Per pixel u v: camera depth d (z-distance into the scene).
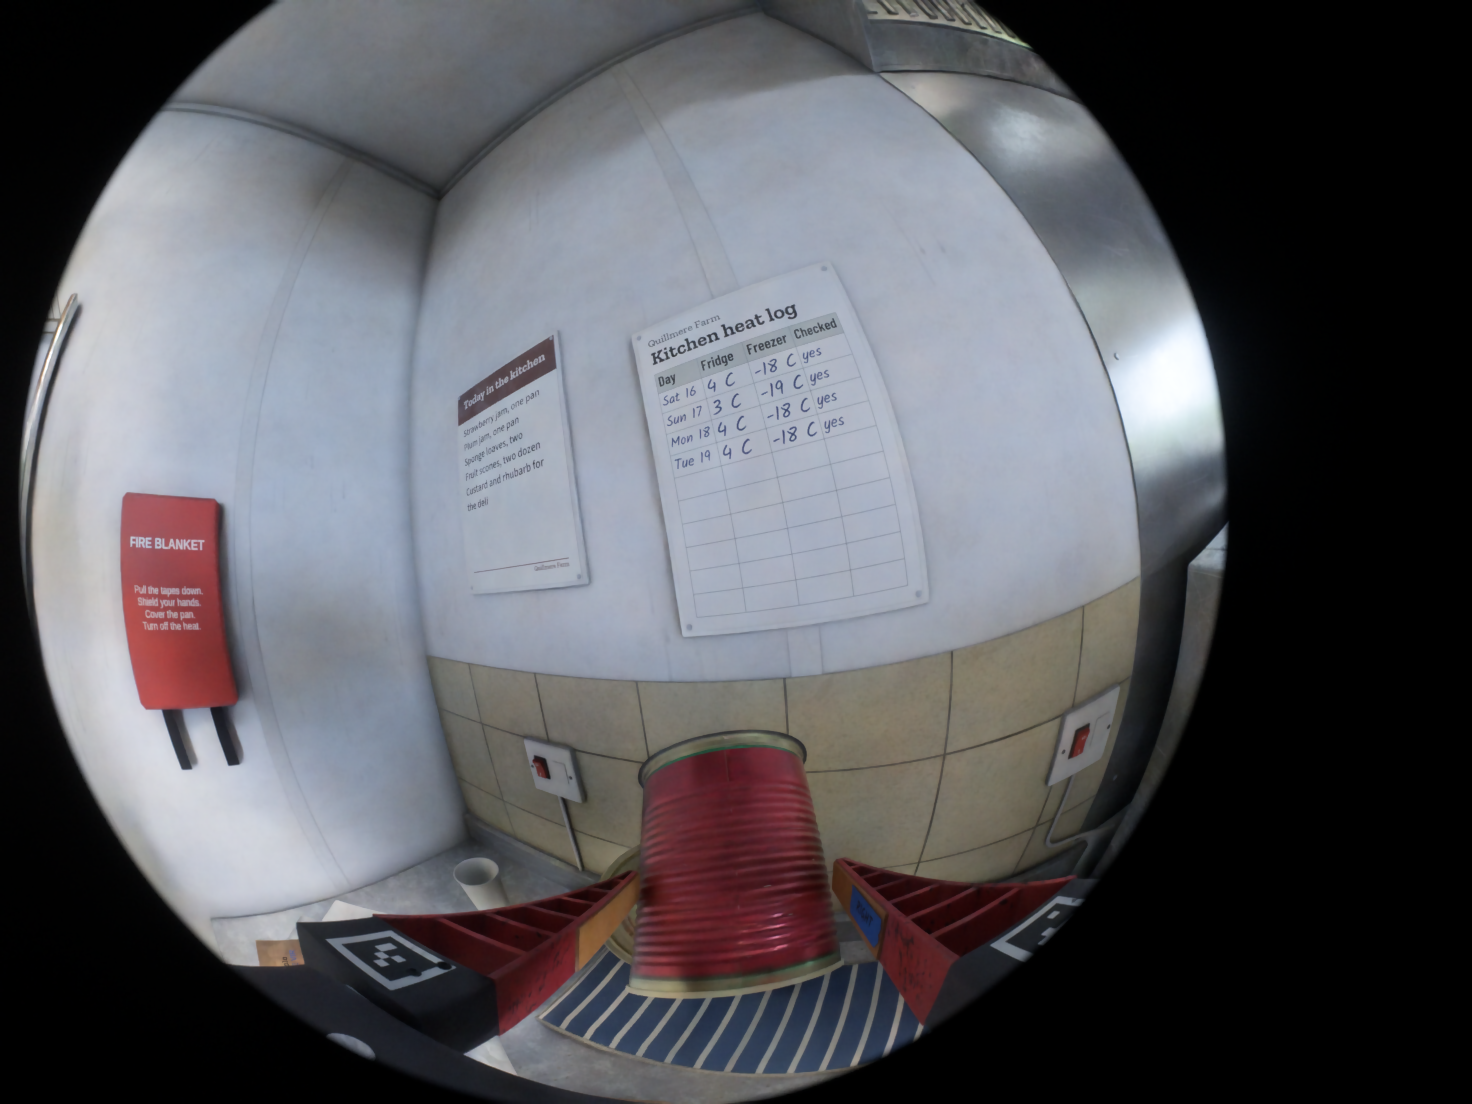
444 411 0.577
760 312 0.302
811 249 0.279
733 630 0.305
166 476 0.237
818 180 0.267
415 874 0.361
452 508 0.544
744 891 0.075
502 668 0.470
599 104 0.455
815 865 0.083
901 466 0.237
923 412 0.232
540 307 0.466
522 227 0.515
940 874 0.144
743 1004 0.106
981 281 0.188
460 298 0.592
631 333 0.384
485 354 0.525
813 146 0.264
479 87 0.459
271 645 0.353
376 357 0.601
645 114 0.392
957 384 0.213
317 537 0.463
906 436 0.240
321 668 0.414
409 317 0.677
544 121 0.544
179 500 0.239
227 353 0.330
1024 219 0.137
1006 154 0.116
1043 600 0.160
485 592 0.481
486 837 0.479
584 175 0.449
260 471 0.388
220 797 0.172
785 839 0.093
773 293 0.295
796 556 0.280
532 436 0.444
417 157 0.609
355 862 0.304
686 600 0.329
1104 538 0.119
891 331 0.244
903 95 0.176
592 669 0.389
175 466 0.252
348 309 0.545
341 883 0.257
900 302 0.237
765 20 0.255
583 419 0.412
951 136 0.160
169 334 0.217
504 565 0.460
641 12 0.304
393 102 0.407
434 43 0.284
